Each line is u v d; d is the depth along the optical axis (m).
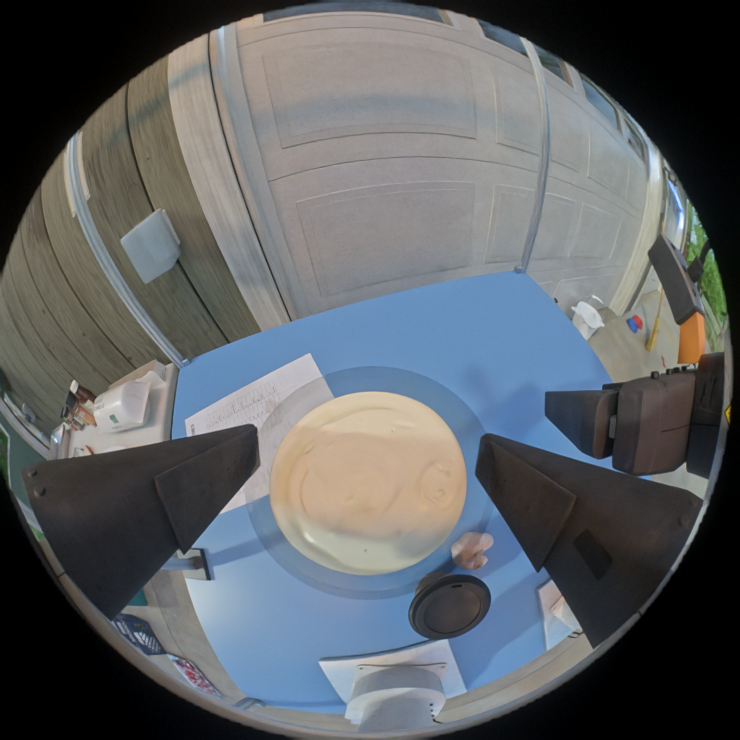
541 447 0.328
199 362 0.514
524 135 0.425
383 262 0.816
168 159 0.257
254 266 0.548
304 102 0.330
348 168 0.532
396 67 0.252
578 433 0.088
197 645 0.478
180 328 0.624
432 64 0.229
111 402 0.432
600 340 1.360
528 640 0.130
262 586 0.256
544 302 0.504
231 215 0.425
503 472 0.072
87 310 0.402
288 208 0.587
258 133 0.375
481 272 0.950
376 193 0.610
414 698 0.069
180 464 0.051
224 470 0.071
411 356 0.455
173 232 0.399
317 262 0.755
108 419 0.435
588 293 1.269
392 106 0.378
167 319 0.581
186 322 0.617
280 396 0.439
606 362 1.248
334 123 0.405
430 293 0.546
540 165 0.310
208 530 0.307
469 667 0.128
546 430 0.341
